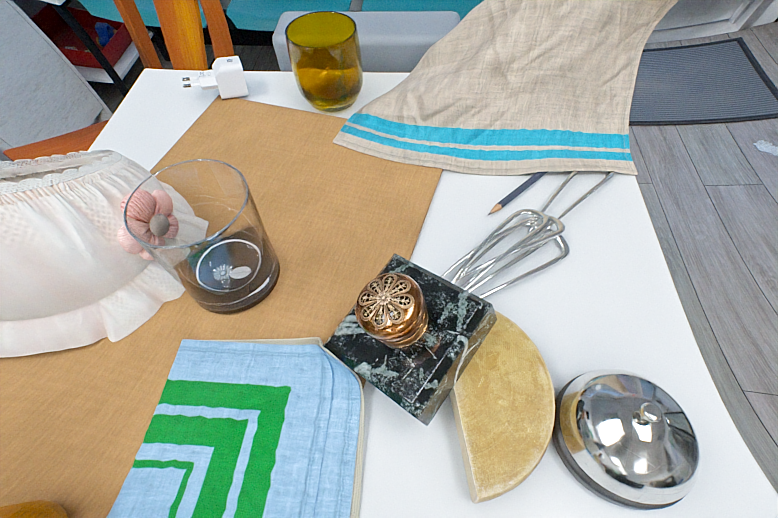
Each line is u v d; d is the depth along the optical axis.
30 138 1.588
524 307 0.356
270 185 0.439
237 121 0.499
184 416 0.305
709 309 1.363
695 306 1.370
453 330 0.277
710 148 1.772
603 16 0.389
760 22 2.194
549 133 0.450
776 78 1.979
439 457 0.293
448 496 0.280
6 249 0.291
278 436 0.296
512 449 0.270
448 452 0.295
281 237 0.400
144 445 0.295
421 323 0.280
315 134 0.483
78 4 2.283
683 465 0.251
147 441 0.297
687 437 0.258
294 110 0.508
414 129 0.472
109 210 0.318
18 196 0.293
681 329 0.341
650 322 0.345
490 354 0.304
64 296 0.316
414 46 0.555
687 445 0.256
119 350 0.340
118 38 1.994
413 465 0.291
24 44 1.615
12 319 0.323
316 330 0.345
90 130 1.257
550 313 0.352
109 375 0.329
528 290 0.365
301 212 0.417
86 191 0.311
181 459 0.289
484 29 0.425
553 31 0.395
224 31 0.986
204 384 0.318
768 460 1.136
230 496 0.276
